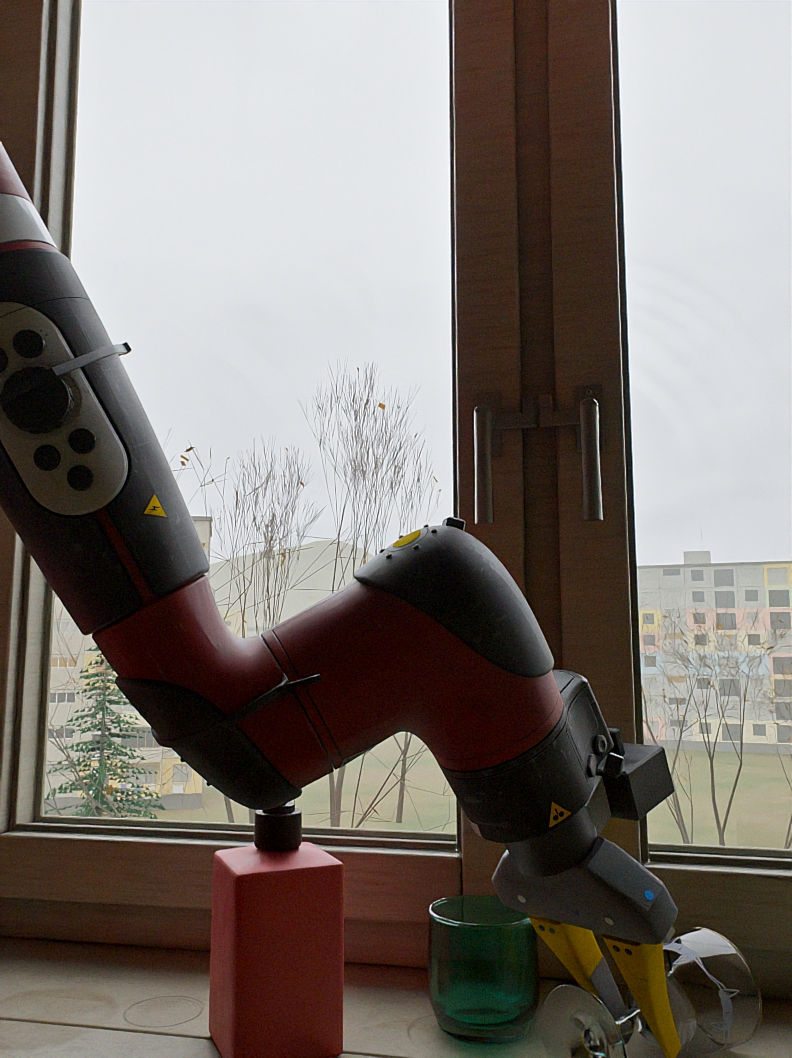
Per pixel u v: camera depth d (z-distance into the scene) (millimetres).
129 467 444
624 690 744
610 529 764
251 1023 586
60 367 423
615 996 589
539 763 491
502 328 809
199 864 807
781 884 699
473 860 754
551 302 826
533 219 841
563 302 799
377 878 770
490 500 748
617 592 755
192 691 439
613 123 813
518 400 797
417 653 462
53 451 424
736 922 702
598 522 767
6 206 441
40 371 421
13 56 973
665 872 719
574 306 796
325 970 610
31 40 970
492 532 786
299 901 608
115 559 432
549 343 821
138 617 436
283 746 449
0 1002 709
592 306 792
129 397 460
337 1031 608
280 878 605
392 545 502
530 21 867
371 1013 682
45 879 839
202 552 472
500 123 835
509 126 833
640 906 505
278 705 447
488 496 747
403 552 485
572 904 537
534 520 803
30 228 449
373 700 458
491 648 471
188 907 805
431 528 499
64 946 840
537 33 864
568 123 820
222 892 628
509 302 810
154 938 833
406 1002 703
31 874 843
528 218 842
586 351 788
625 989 731
